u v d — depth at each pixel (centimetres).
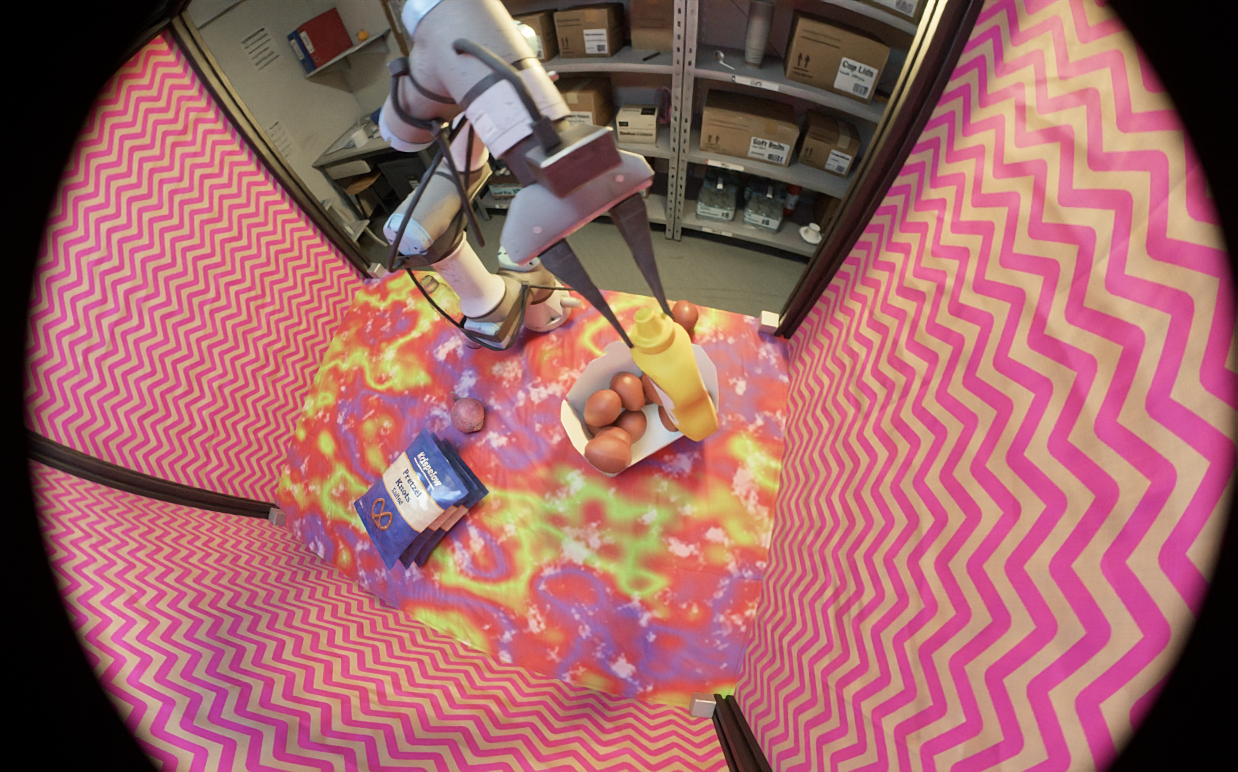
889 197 33.2
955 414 20.8
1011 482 13.5
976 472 17.1
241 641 18.2
